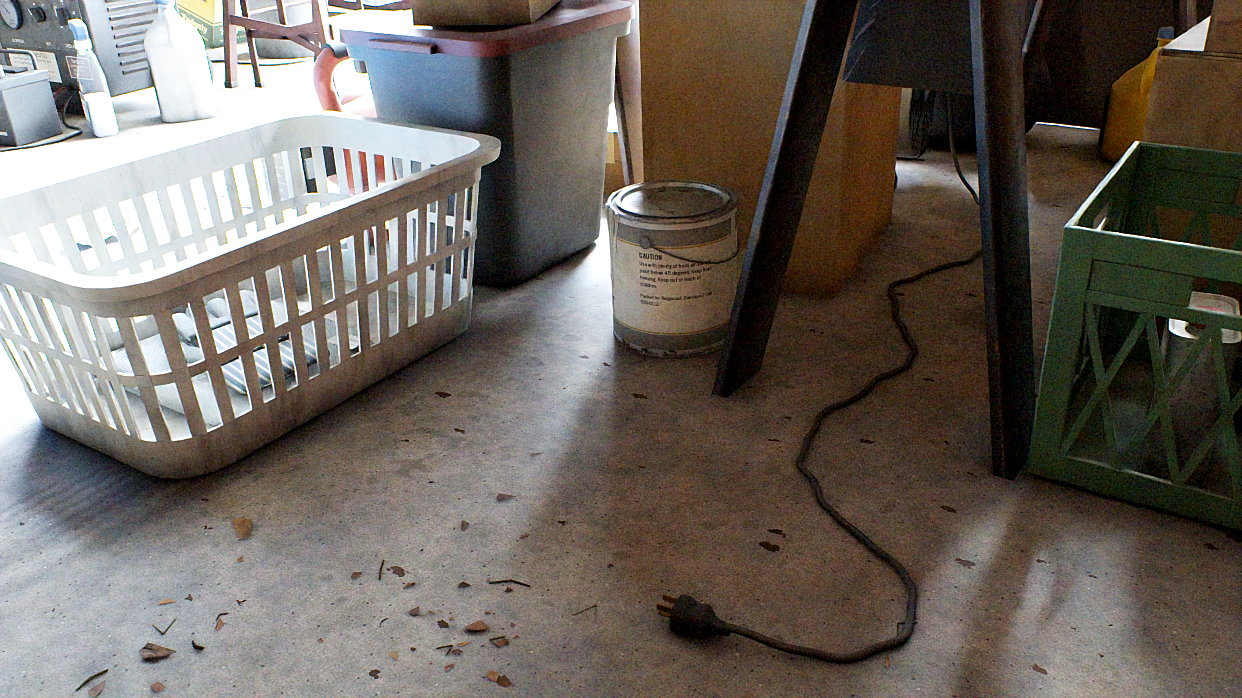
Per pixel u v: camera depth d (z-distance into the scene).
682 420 1.239
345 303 1.245
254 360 1.154
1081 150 2.159
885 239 1.745
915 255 1.677
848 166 1.482
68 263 1.778
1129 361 1.315
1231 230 1.276
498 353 1.415
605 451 1.183
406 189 1.245
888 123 1.671
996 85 0.994
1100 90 2.273
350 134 1.545
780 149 1.140
